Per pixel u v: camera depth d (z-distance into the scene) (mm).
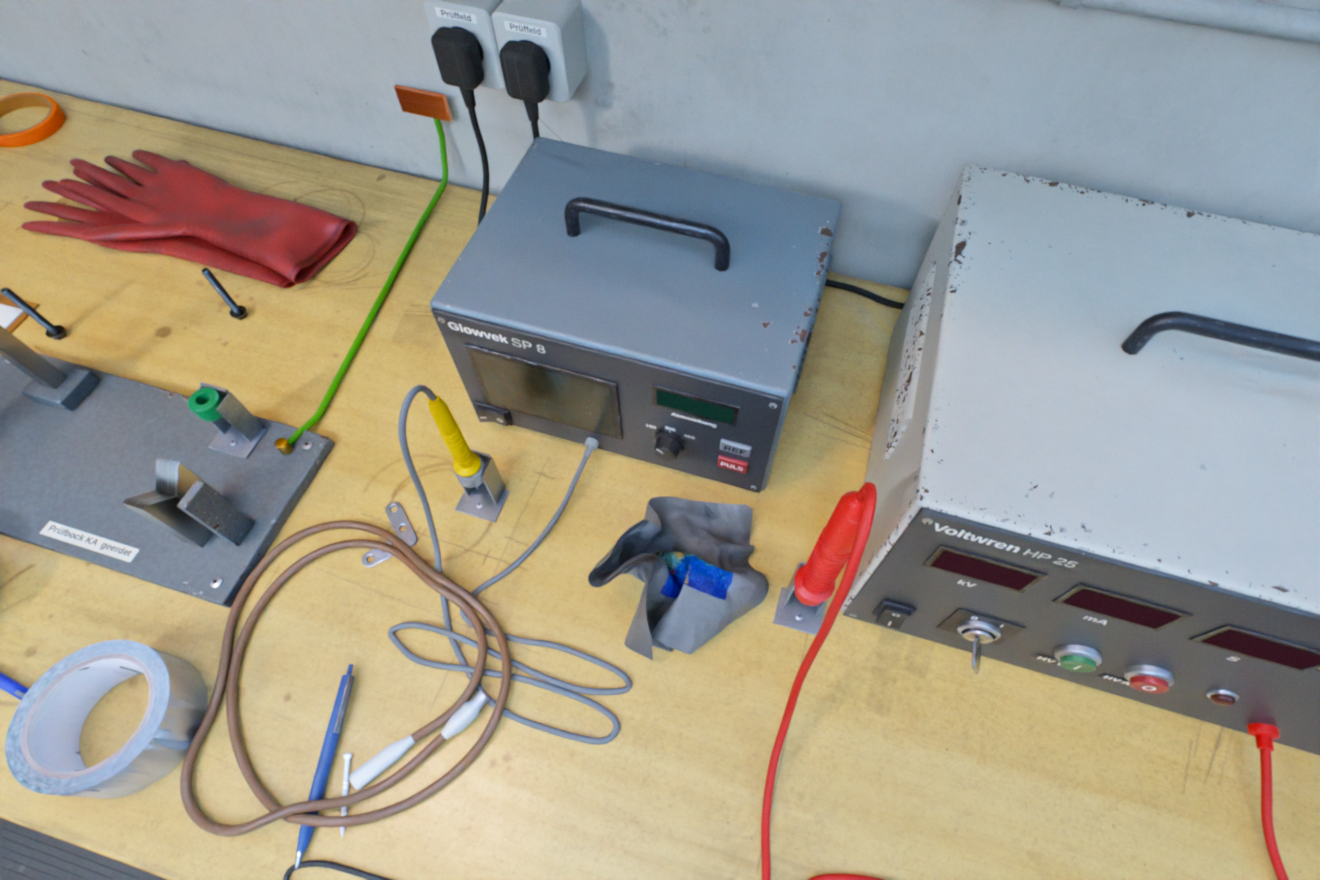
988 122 614
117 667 530
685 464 628
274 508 612
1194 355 456
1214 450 419
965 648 560
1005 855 502
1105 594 416
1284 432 427
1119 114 576
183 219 783
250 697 546
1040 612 465
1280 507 401
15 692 535
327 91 807
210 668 556
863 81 616
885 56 593
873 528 519
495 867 492
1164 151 591
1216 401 438
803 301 544
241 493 618
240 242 750
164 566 583
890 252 765
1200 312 475
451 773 515
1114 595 413
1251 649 419
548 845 500
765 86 647
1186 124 568
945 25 559
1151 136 584
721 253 541
